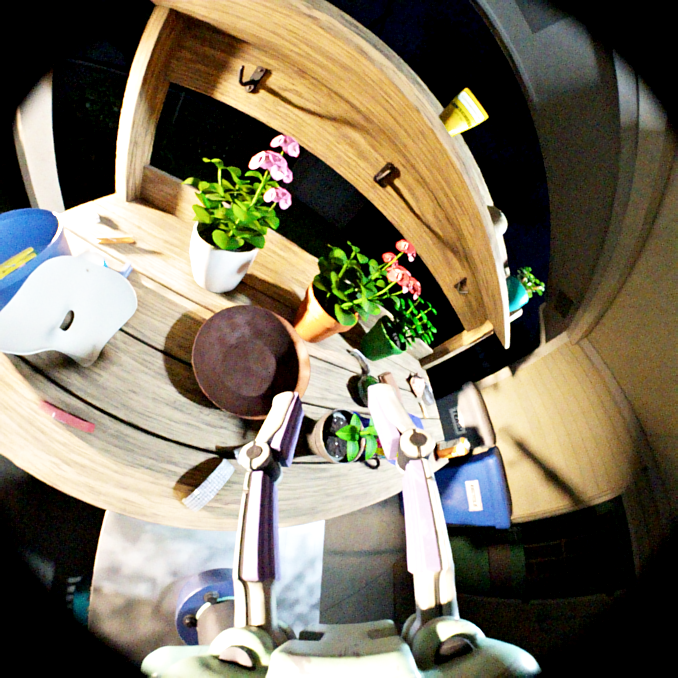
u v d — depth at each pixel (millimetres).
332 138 180
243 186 178
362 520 792
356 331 520
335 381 350
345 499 202
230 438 162
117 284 100
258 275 353
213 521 84
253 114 123
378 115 125
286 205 180
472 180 132
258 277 350
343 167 226
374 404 70
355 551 586
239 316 233
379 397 71
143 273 154
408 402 513
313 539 209
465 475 795
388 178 240
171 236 214
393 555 651
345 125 160
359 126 161
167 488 75
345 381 370
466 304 504
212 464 127
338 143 188
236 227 170
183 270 215
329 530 636
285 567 133
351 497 210
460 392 1170
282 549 162
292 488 170
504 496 487
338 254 242
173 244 214
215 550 98
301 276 425
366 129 165
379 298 283
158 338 149
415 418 258
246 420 190
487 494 586
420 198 266
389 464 309
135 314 130
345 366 397
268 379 247
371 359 476
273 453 50
